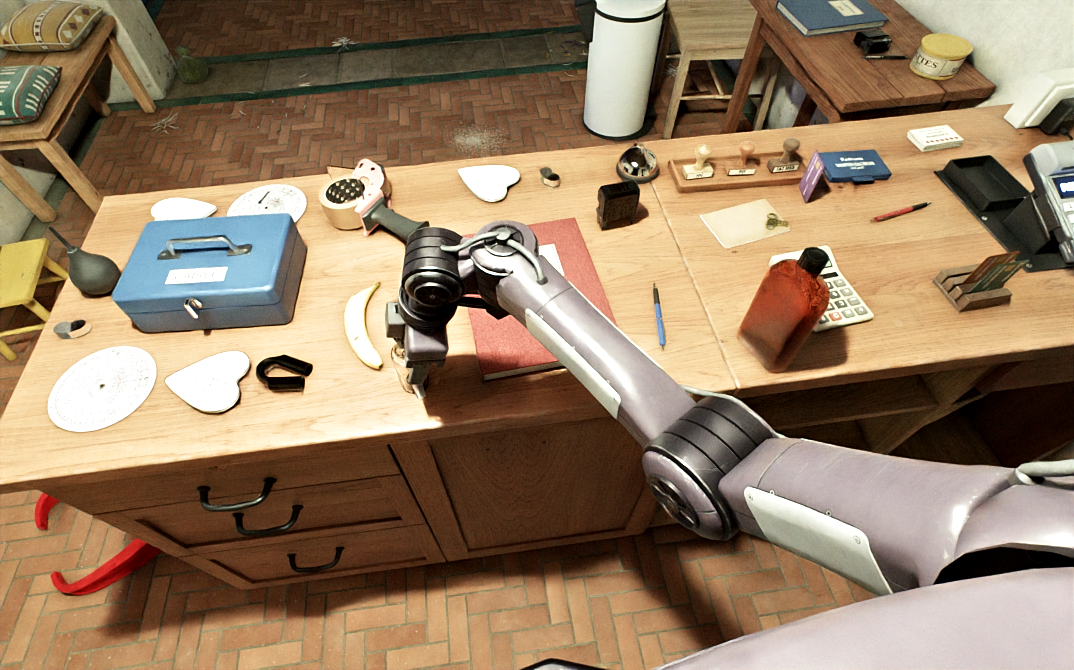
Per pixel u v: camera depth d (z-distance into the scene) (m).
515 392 0.838
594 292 0.915
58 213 2.485
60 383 0.858
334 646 1.458
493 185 1.110
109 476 0.797
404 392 0.842
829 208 1.060
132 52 2.812
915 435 1.668
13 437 0.810
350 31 3.423
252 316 0.896
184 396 0.833
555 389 0.840
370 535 1.227
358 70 3.153
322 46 3.324
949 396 1.097
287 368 0.856
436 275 0.555
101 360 0.882
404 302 0.634
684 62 2.410
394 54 3.256
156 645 1.470
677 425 0.446
